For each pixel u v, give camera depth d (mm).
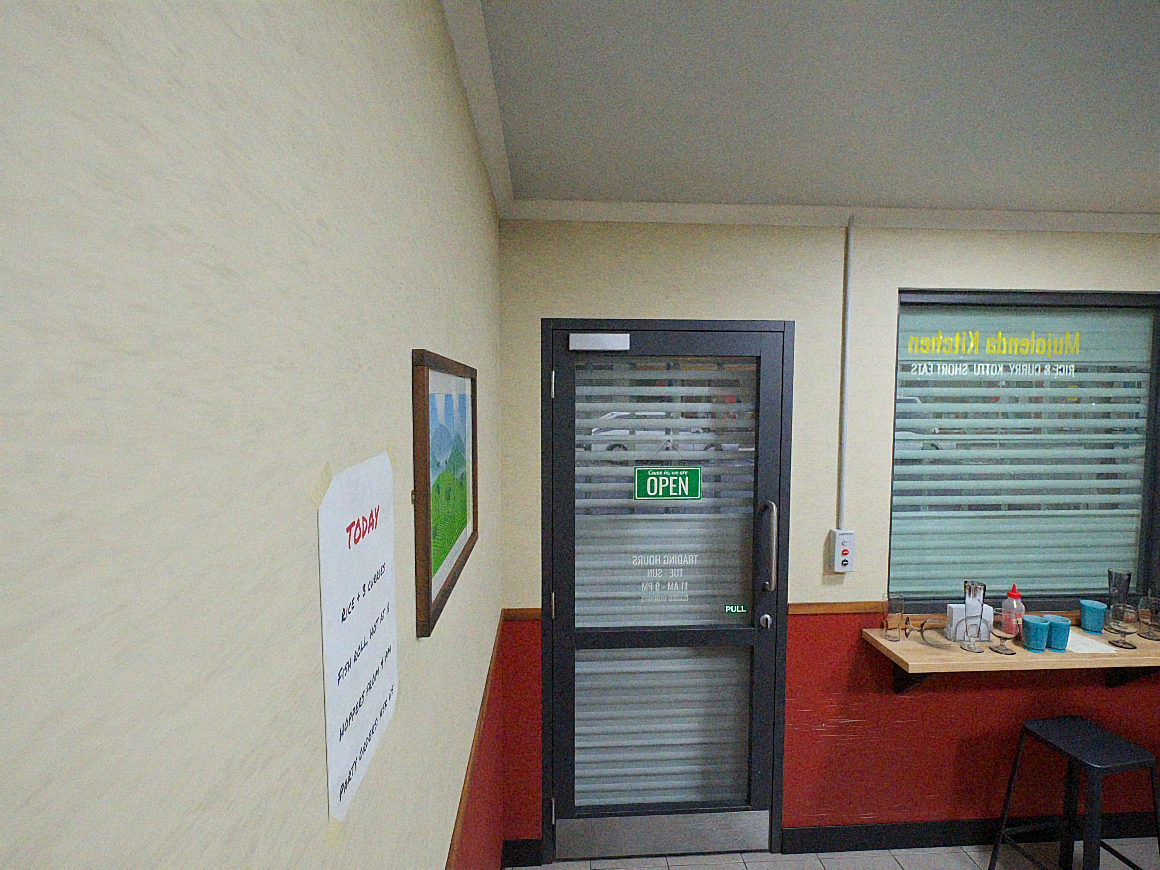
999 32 1109
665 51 1172
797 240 2169
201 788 295
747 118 1453
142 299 252
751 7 1039
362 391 551
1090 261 2244
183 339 280
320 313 449
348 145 513
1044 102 1371
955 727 2334
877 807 2336
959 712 2331
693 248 2147
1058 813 2387
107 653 232
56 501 208
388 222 642
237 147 330
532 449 2158
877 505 2254
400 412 693
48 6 205
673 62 1211
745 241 2157
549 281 2122
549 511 2176
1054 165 1742
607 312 2142
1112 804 2400
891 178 1849
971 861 2285
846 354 2188
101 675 229
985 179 1856
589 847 2272
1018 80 1276
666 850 2293
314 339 438
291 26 399
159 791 263
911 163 1730
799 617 2264
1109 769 1858
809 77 1266
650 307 2151
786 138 1565
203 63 297
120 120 239
